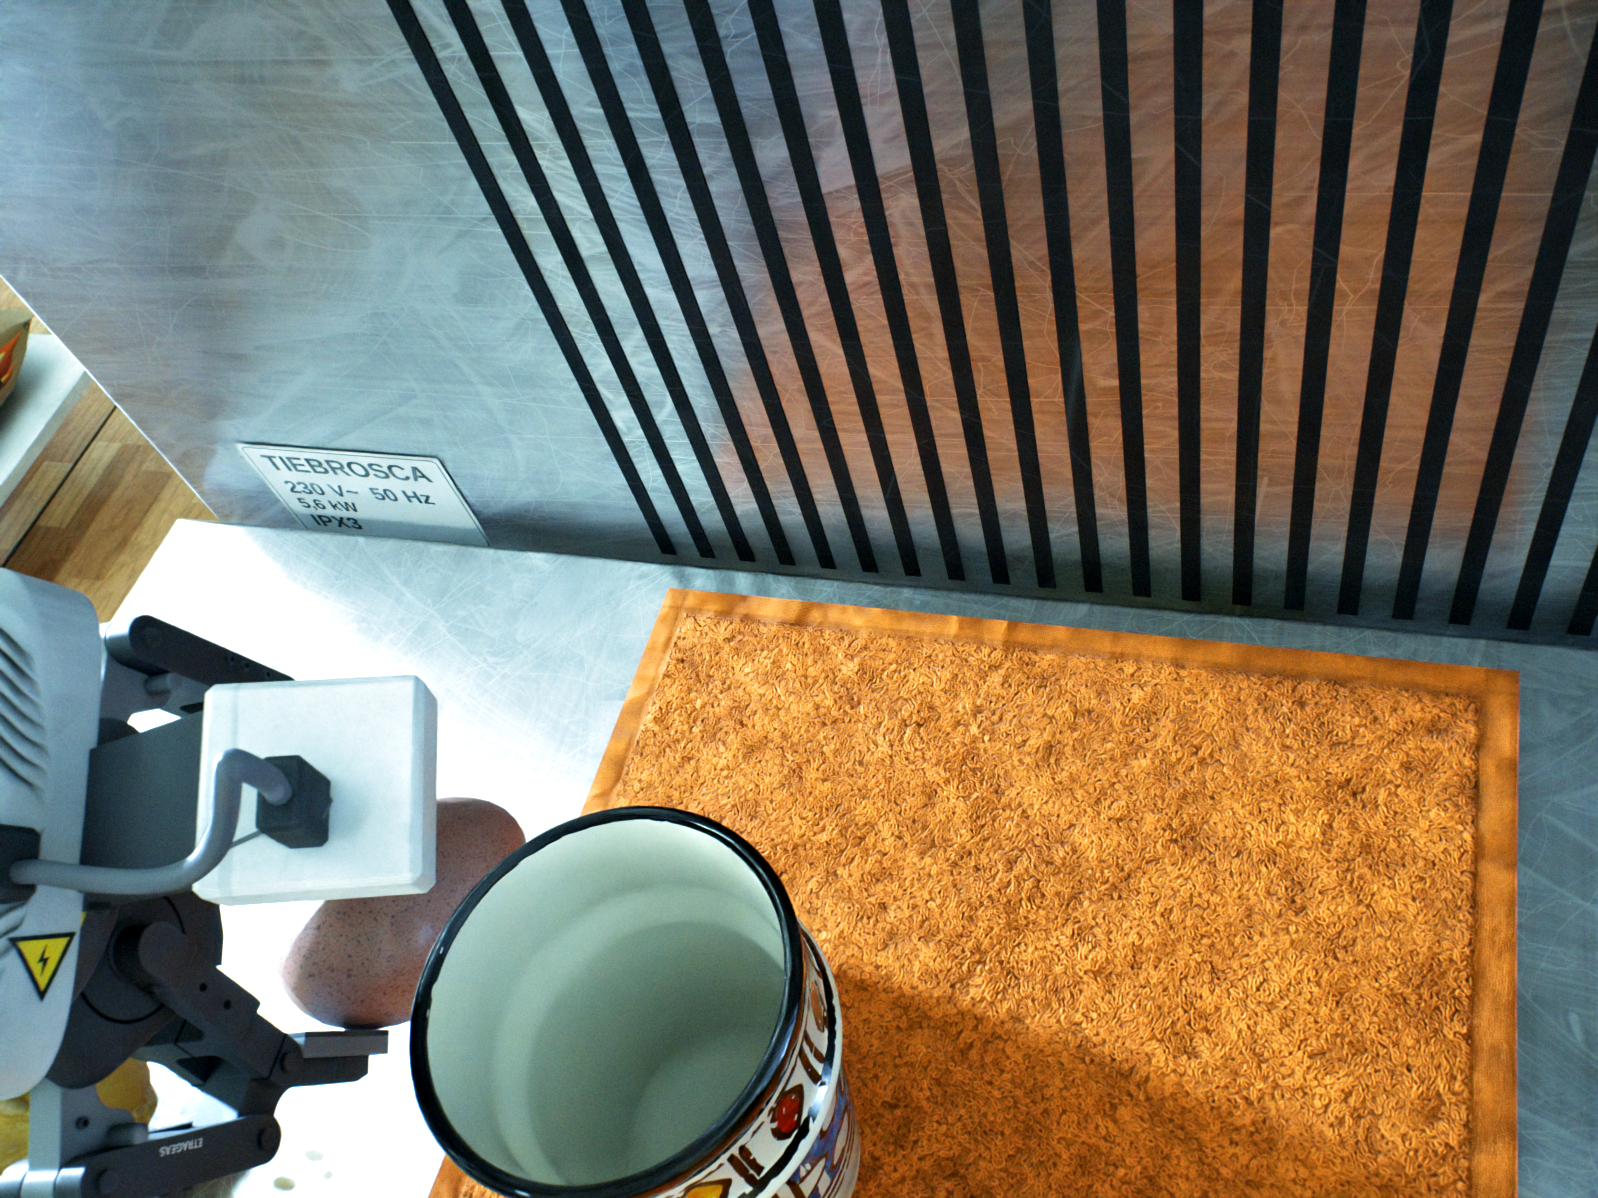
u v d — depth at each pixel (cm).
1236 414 40.4
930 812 44.0
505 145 39.5
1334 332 37.1
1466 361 36.8
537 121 38.5
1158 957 40.0
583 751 48.8
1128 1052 38.7
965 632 47.5
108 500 202.4
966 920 41.8
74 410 215.6
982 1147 38.2
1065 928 41.0
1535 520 40.8
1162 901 40.8
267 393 52.7
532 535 56.0
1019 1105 38.6
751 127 36.7
